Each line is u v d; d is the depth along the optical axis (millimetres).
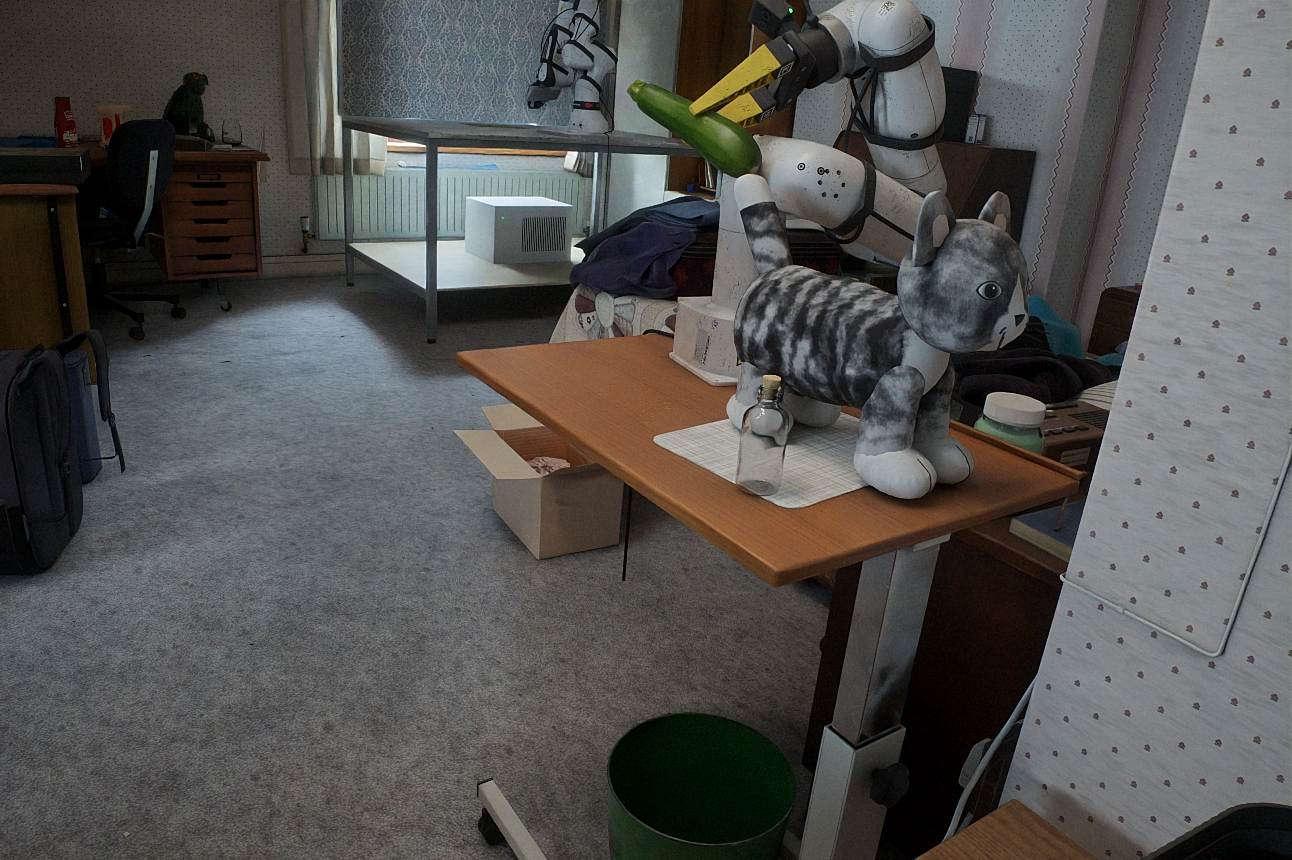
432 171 3581
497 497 2348
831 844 885
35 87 3923
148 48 4124
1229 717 665
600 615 1944
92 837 1258
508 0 4753
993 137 3798
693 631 1914
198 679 1621
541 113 5074
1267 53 585
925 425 810
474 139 3634
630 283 2510
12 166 2453
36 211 2543
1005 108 3730
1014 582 1021
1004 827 732
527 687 1688
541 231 4497
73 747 1424
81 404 2247
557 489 2104
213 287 4499
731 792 1253
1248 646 648
